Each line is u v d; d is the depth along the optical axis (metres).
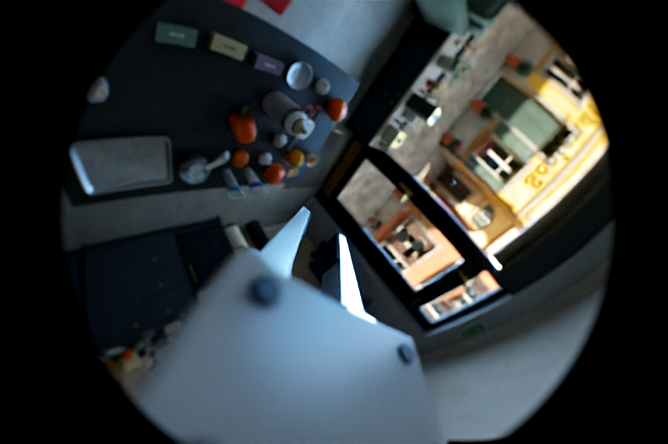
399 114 1.582
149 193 0.390
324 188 2.657
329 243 0.125
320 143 0.762
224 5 0.200
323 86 0.490
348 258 0.106
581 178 0.789
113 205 0.791
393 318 2.128
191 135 0.379
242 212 1.940
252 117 0.432
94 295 0.598
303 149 0.724
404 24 1.150
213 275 1.283
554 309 0.914
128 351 0.648
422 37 1.163
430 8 0.825
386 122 1.572
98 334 0.496
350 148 2.252
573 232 0.850
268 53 0.344
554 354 0.644
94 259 0.707
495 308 1.336
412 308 2.061
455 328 1.620
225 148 0.484
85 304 0.535
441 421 0.893
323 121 0.666
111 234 0.881
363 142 2.105
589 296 0.668
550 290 0.987
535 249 1.086
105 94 0.155
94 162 0.217
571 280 0.856
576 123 0.751
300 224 0.098
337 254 0.103
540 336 0.869
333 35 0.984
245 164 0.533
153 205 1.065
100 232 0.791
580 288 0.775
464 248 1.604
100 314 0.569
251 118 0.425
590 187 0.745
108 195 0.289
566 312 0.791
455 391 1.100
